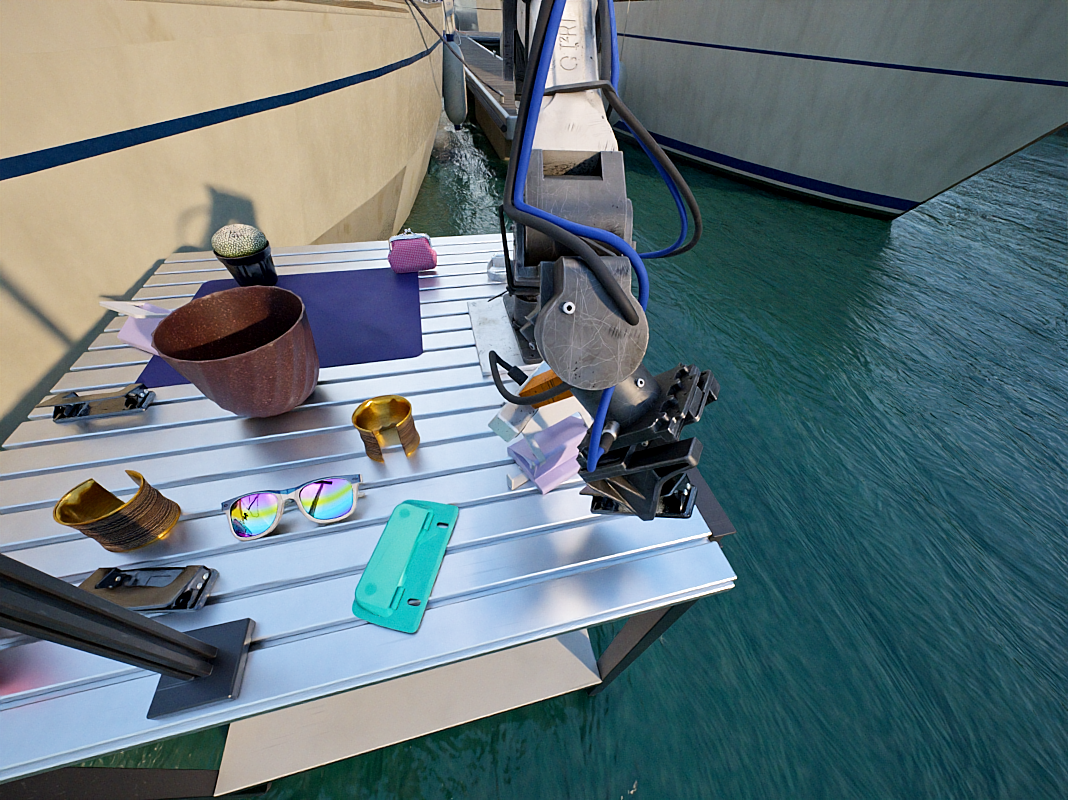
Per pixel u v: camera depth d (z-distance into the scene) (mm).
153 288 743
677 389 290
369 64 1628
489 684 810
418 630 360
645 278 219
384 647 349
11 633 346
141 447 489
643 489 319
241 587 380
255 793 799
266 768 710
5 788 406
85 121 775
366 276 803
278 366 460
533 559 410
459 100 3977
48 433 499
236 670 325
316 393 566
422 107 2529
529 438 450
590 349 204
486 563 405
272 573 390
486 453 503
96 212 851
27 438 492
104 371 581
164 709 305
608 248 263
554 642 868
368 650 347
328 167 1563
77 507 383
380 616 361
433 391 586
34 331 829
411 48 2055
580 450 309
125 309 575
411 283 791
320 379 587
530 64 204
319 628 366
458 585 389
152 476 461
